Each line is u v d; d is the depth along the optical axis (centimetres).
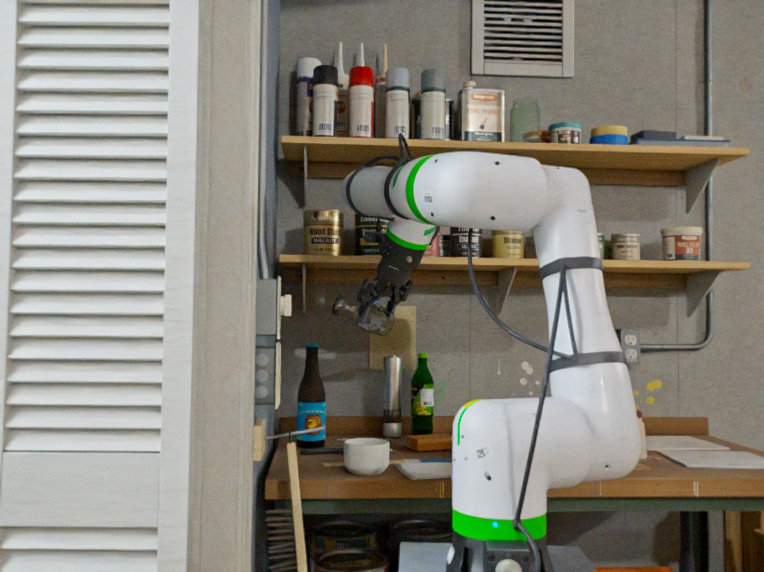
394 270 170.8
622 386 115.6
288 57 214.2
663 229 204.3
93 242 107.0
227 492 117.3
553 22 230.6
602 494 154.4
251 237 121.1
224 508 117.1
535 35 219.8
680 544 216.4
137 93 115.4
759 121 224.4
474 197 116.5
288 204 212.2
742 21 225.5
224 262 119.0
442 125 197.0
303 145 191.8
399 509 153.9
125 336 106.3
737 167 223.2
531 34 242.2
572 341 116.4
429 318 213.8
